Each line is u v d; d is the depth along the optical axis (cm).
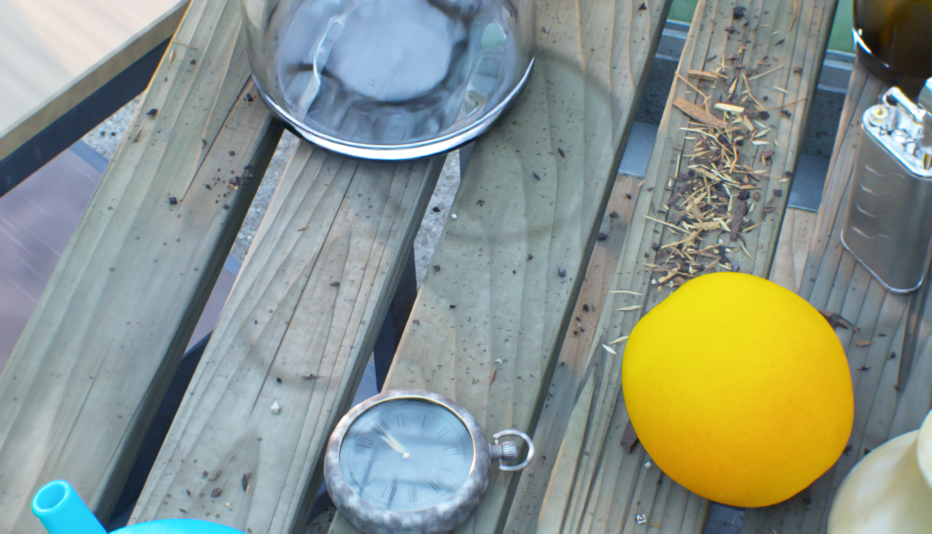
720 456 59.3
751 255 69.1
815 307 67.8
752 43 74.9
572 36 75.3
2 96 98.1
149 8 101.4
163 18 101.1
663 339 60.0
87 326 68.1
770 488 60.0
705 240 69.5
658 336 60.2
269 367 66.9
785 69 74.1
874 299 67.9
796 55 74.5
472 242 69.8
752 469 59.4
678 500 63.5
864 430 64.9
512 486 64.7
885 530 60.2
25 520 63.7
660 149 72.0
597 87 73.8
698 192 70.8
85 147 158.7
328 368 66.8
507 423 65.4
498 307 68.1
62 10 101.4
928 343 66.8
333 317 68.0
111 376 66.8
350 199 71.0
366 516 61.9
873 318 67.4
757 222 69.9
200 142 72.7
